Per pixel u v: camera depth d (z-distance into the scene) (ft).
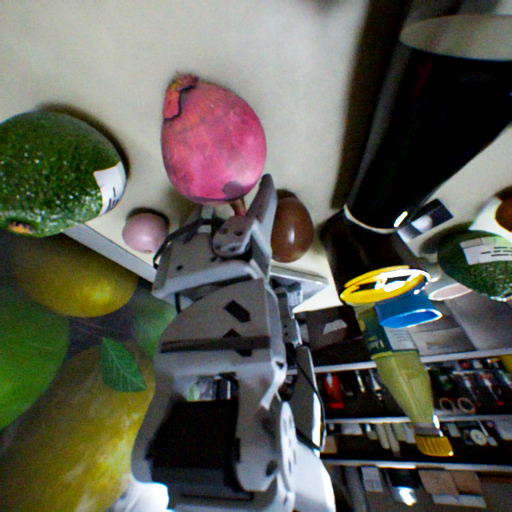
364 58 0.422
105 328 0.884
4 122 0.362
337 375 7.355
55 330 0.725
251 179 0.404
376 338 1.009
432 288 1.068
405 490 5.298
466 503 4.458
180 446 0.243
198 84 0.344
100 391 0.802
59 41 0.383
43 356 0.677
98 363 0.822
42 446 0.621
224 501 0.252
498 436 5.532
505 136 0.566
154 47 0.395
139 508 0.818
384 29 0.389
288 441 0.233
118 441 0.813
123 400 0.872
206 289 0.353
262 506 0.238
